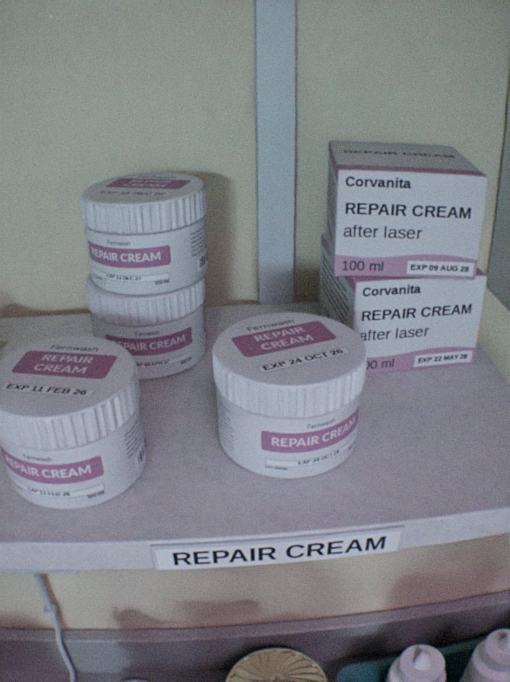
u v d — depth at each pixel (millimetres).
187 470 279
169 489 268
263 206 399
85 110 370
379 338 338
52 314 438
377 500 260
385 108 386
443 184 297
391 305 329
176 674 644
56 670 634
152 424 310
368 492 265
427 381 342
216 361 270
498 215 420
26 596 590
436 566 617
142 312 326
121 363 264
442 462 281
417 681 472
